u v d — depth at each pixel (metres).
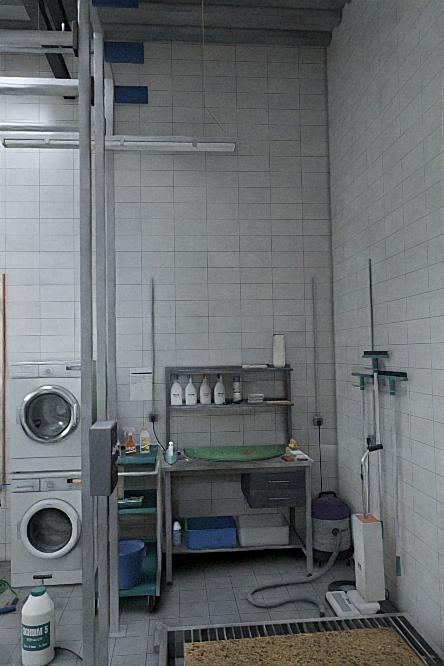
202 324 4.790
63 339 4.675
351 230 4.372
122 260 4.753
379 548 3.481
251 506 4.079
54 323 4.674
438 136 2.928
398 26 3.418
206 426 4.751
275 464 4.088
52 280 4.690
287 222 4.903
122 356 4.713
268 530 4.258
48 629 3.013
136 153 4.808
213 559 4.493
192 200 4.834
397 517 3.449
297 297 4.879
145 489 4.531
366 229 4.034
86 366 2.404
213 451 4.452
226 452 4.438
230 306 4.820
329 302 4.903
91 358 2.409
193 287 4.798
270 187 4.904
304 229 4.914
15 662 3.035
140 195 4.794
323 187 4.949
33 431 4.004
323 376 4.866
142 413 4.706
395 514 3.455
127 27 4.662
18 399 4.038
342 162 4.576
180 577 4.144
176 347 4.759
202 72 4.897
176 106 4.861
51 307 4.679
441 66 2.885
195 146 3.397
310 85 4.984
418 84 3.155
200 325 4.788
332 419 4.855
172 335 4.761
